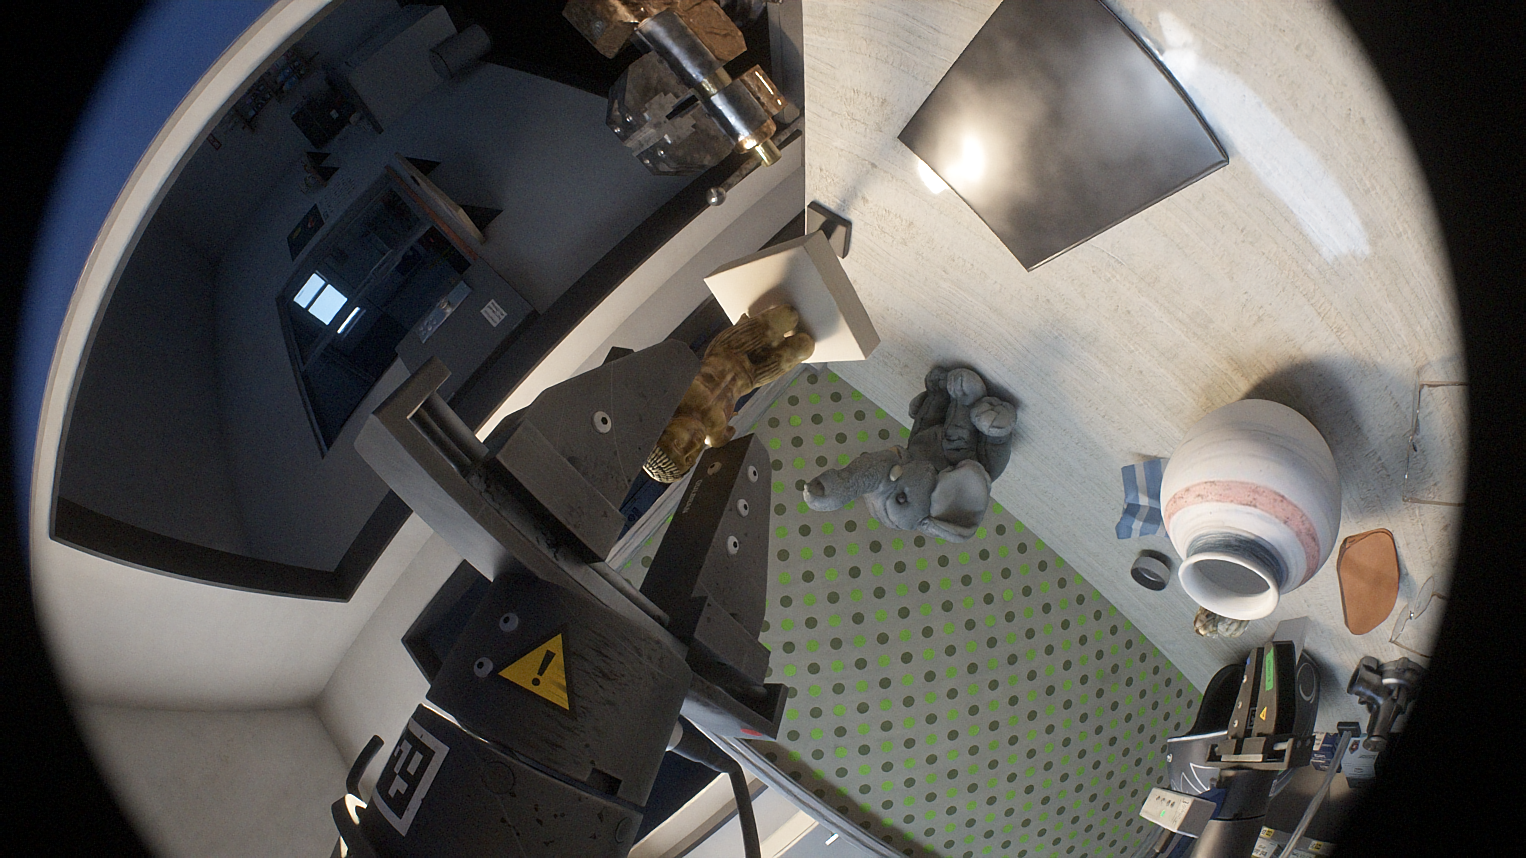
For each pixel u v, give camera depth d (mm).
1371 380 109
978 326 500
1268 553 174
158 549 431
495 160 1762
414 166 1561
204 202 1733
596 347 1370
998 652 697
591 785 74
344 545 1250
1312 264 131
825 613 759
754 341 186
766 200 1500
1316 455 146
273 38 245
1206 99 137
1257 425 192
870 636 737
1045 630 695
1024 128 264
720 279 207
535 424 107
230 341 1736
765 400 862
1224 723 382
